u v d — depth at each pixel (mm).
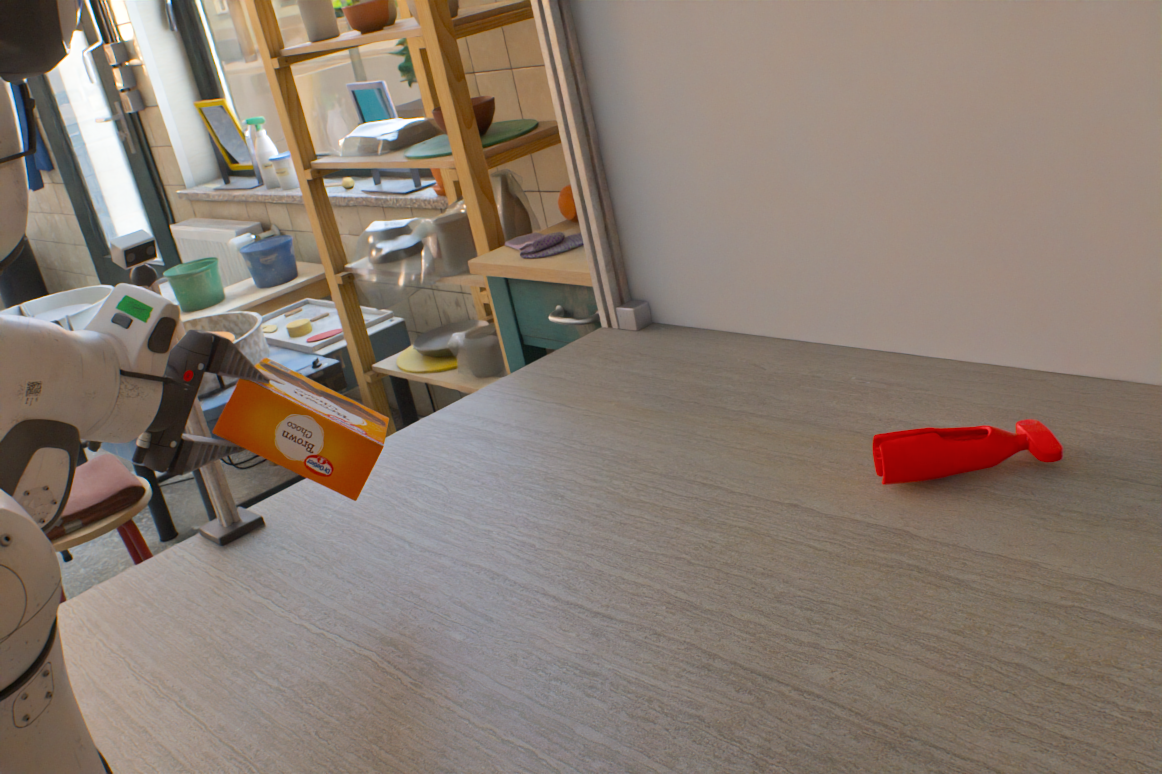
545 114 2879
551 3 1709
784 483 1279
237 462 3894
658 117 1693
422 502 1430
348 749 1002
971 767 829
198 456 1110
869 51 1406
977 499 1163
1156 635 918
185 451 1084
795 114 1518
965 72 1328
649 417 1524
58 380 905
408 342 3300
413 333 3742
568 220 2487
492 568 1241
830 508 1207
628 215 1818
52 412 911
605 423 1536
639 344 1790
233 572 1362
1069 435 1243
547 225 3042
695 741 917
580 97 1771
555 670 1045
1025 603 991
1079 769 806
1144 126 1209
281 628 1217
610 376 1691
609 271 1848
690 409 1519
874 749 866
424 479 1492
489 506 1380
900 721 888
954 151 1376
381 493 1480
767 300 1677
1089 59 1223
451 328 3063
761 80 1536
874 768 848
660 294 1834
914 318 1507
